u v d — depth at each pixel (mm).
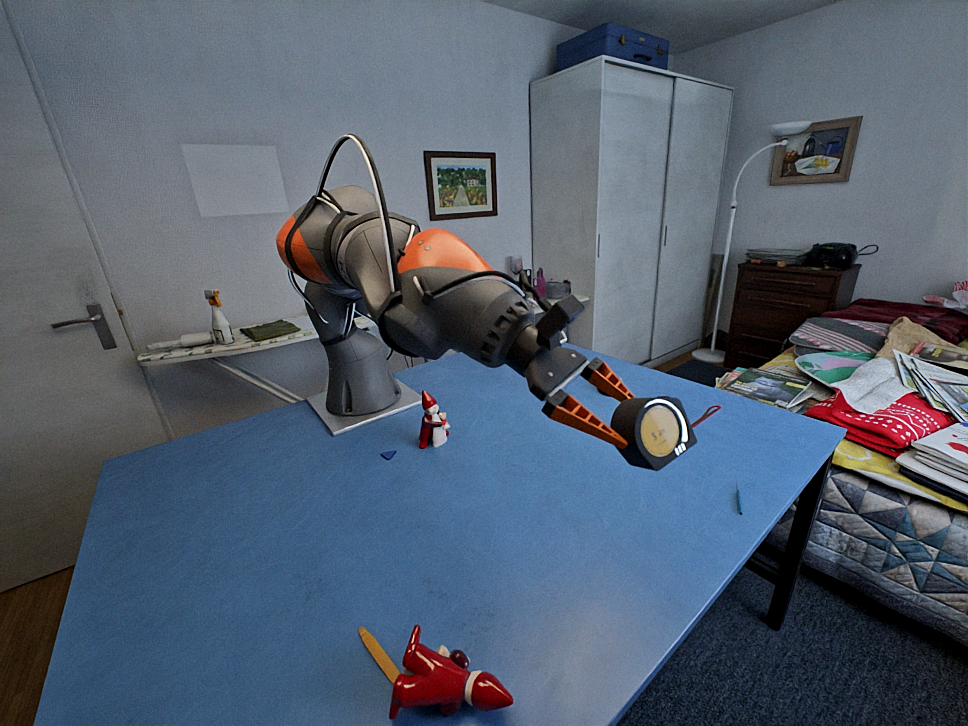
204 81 1656
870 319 2185
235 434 1173
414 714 500
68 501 1610
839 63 2559
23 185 1327
